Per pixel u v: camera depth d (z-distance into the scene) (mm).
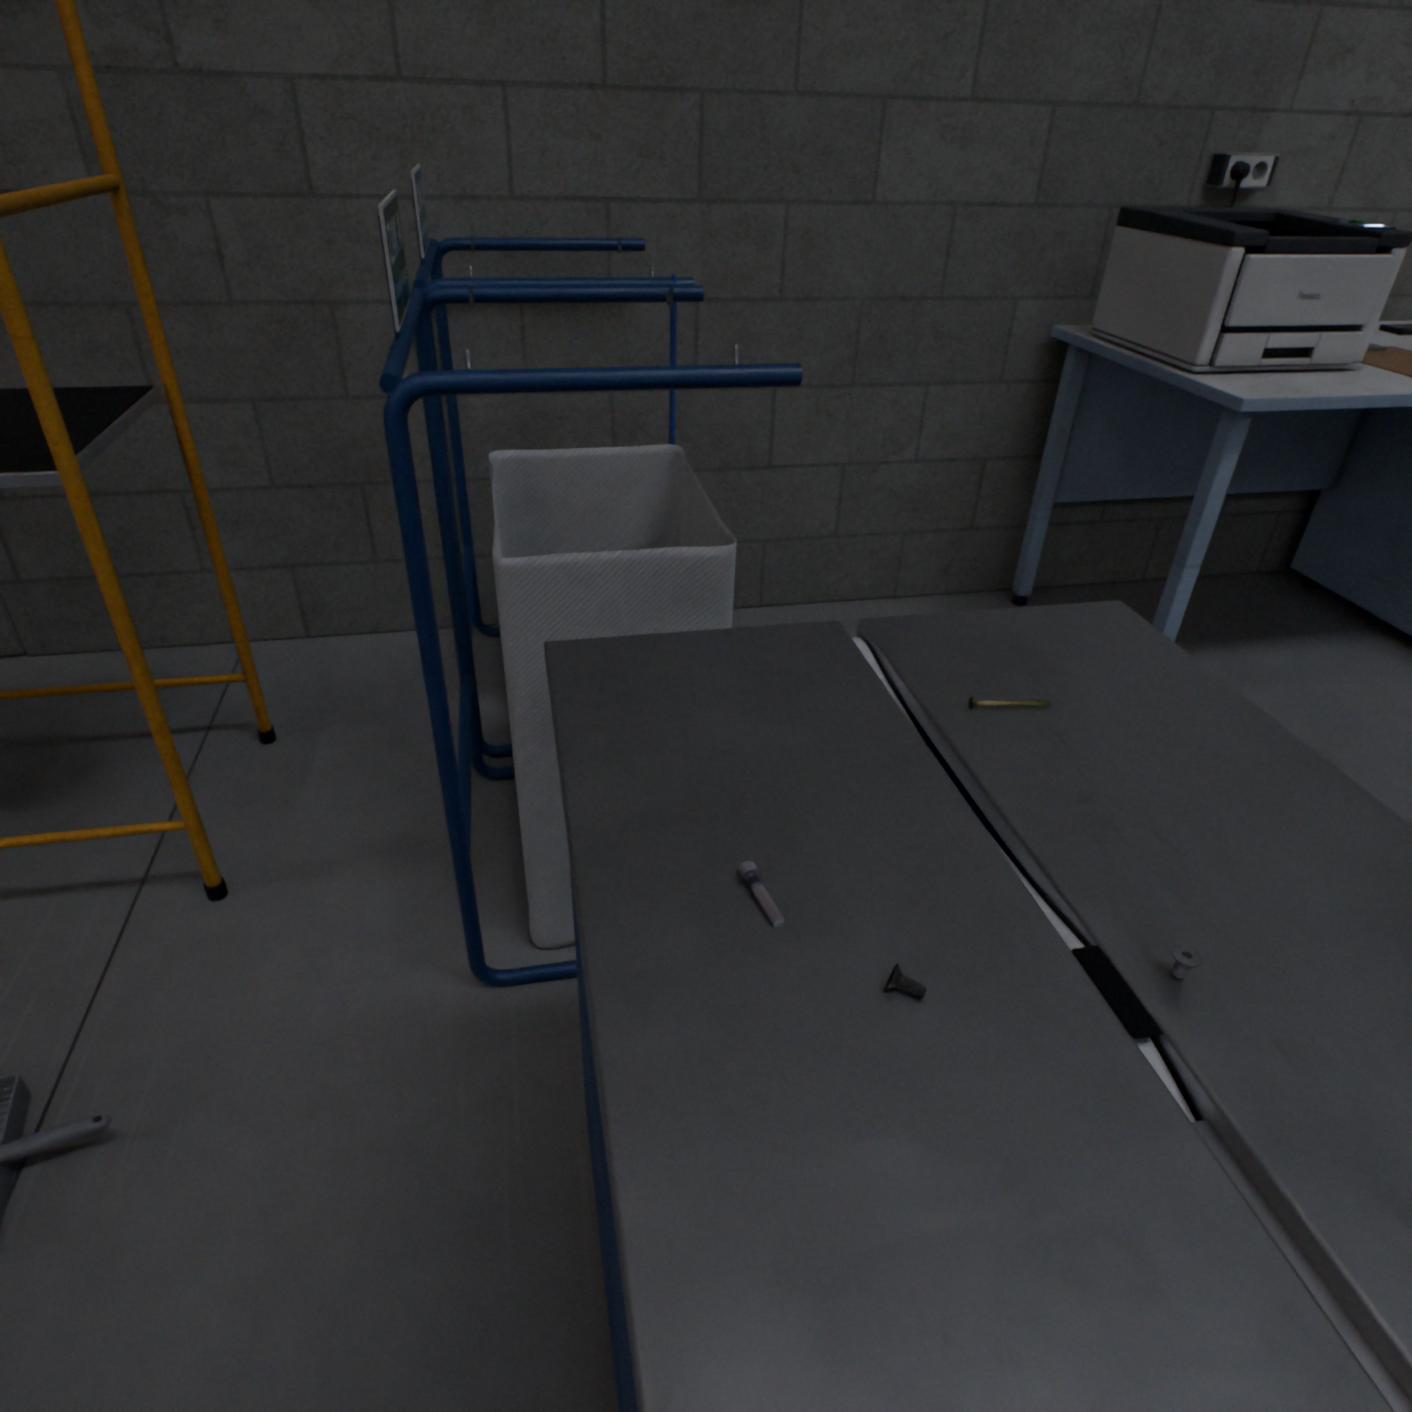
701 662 809
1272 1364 361
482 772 1873
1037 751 708
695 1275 383
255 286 1936
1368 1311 380
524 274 2024
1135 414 2405
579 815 630
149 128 1762
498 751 1951
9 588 2165
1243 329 1851
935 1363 358
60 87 1705
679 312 2130
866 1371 355
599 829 618
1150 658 836
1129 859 607
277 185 1850
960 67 1975
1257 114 2147
